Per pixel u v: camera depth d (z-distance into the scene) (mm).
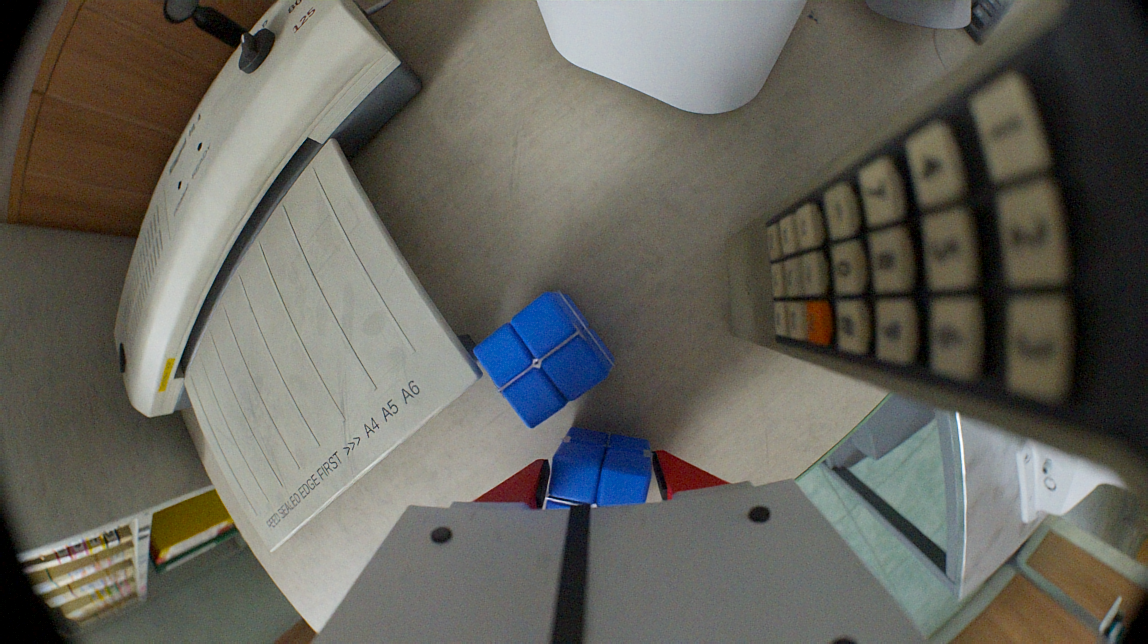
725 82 133
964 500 232
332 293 163
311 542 207
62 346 106
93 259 175
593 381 141
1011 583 596
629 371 179
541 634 57
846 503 846
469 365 154
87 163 130
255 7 213
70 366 112
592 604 65
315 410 165
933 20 117
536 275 185
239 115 123
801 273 89
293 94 130
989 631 510
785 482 100
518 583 72
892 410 547
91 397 131
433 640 53
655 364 178
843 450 652
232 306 176
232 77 127
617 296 180
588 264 182
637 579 72
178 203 131
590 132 182
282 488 171
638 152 179
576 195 183
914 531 374
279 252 169
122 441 152
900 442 543
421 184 194
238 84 125
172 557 320
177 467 206
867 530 833
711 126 175
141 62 134
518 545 86
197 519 375
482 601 66
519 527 94
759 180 172
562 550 84
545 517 98
